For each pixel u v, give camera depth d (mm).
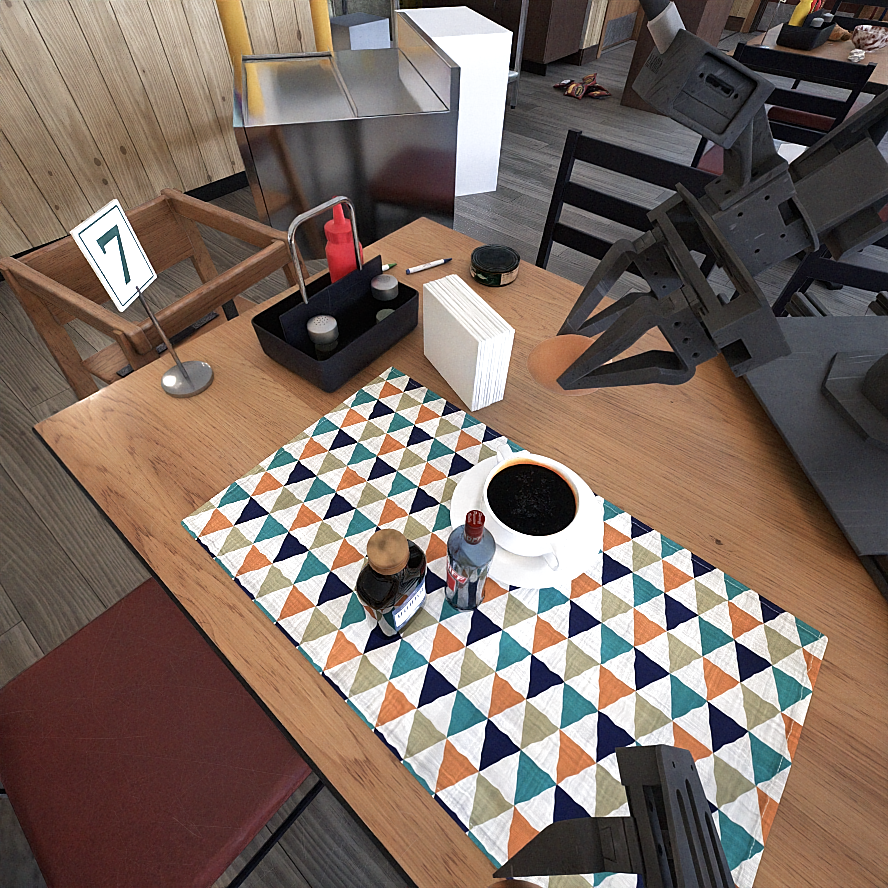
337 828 929
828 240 250
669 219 294
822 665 430
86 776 595
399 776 373
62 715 637
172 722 634
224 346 690
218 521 510
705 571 483
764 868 343
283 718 397
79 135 1991
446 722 396
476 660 426
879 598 470
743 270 210
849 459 533
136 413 606
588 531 493
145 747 616
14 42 1718
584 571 481
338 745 385
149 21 1972
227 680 667
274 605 454
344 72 1311
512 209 2560
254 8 2236
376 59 1397
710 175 871
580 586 471
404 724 394
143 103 2101
